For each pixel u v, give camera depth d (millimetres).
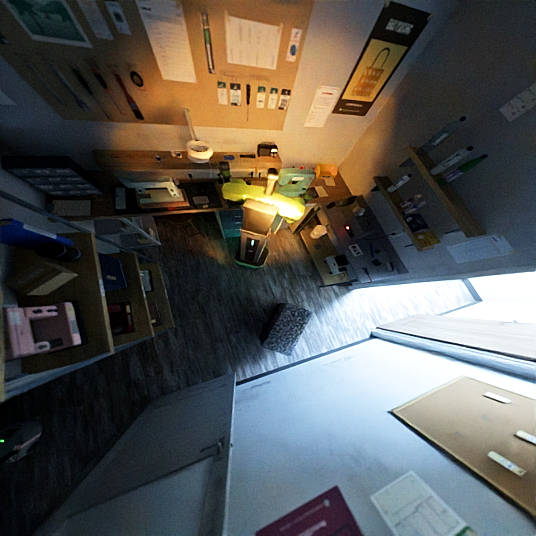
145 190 1361
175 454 967
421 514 607
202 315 2037
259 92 1083
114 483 868
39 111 979
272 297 2276
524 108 827
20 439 1353
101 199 1330
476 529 550
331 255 2480
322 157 1810
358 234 1606
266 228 1105
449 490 655
